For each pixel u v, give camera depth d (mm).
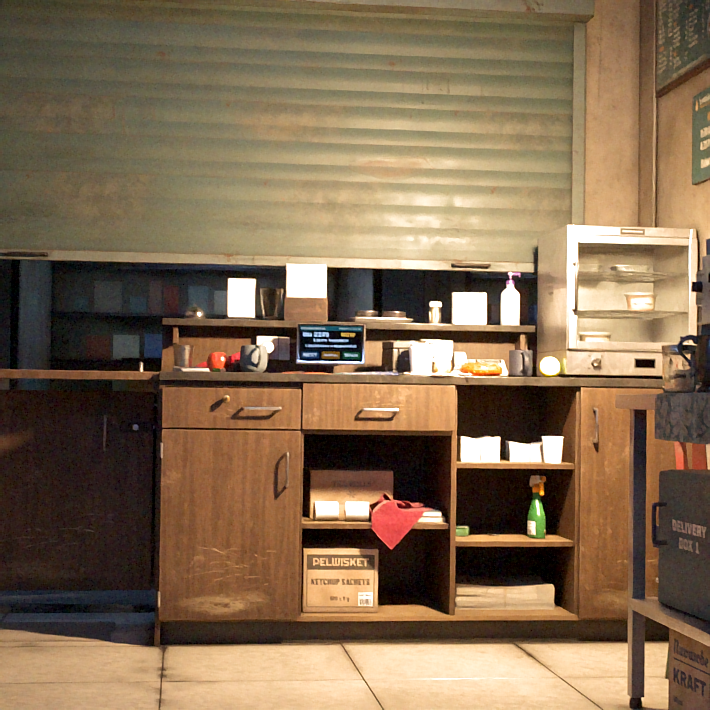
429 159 5577
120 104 5443
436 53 5622
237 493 4759
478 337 5415
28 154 5393
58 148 5401
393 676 4276
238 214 5470
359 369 5355
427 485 5335
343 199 5524
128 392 5227
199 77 5493
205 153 5469
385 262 5515
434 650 4728
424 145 5585
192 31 5503
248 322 5188
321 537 5332
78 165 5409
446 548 4933
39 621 5212
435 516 4923
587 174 5722
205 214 5455
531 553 5430
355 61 5578
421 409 4843
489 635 4912
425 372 4896
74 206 5394
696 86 5109
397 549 5367
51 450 5188
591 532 4905
